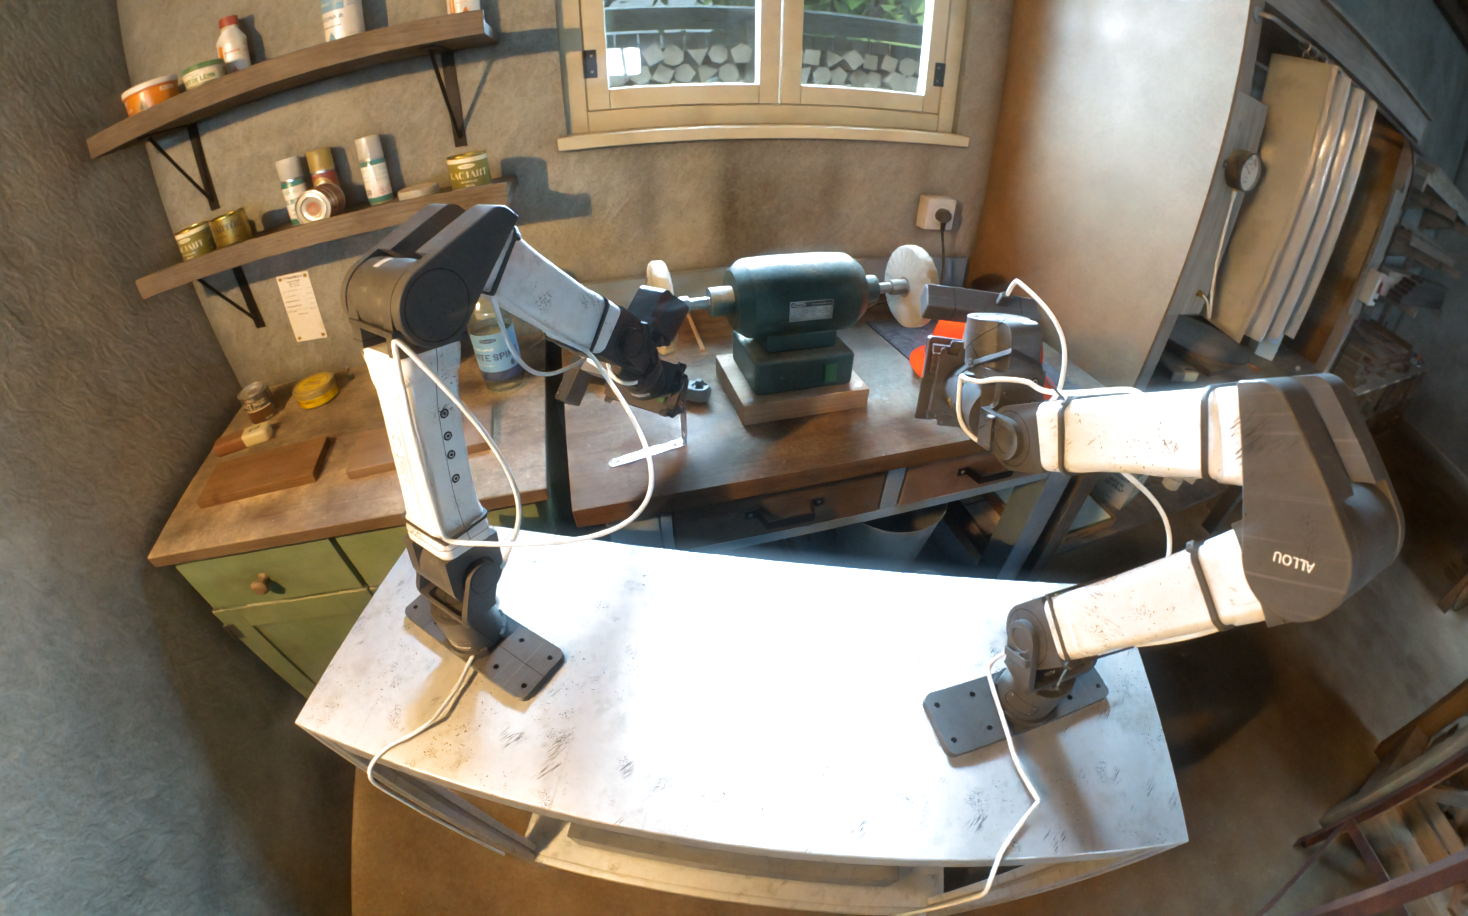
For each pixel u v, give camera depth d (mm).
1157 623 296
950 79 1064
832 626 572
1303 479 178
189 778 605
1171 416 274
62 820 310
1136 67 729
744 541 947
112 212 577
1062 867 502
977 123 1134
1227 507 1760
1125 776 413
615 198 1070
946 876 1027
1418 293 1676
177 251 792
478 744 455
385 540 799
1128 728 453
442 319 347
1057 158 1006
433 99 827
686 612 586
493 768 438
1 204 316
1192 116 667
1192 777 1122
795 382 888
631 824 407
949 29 978
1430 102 1256
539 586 609
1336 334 1211
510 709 487
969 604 589
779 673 528
